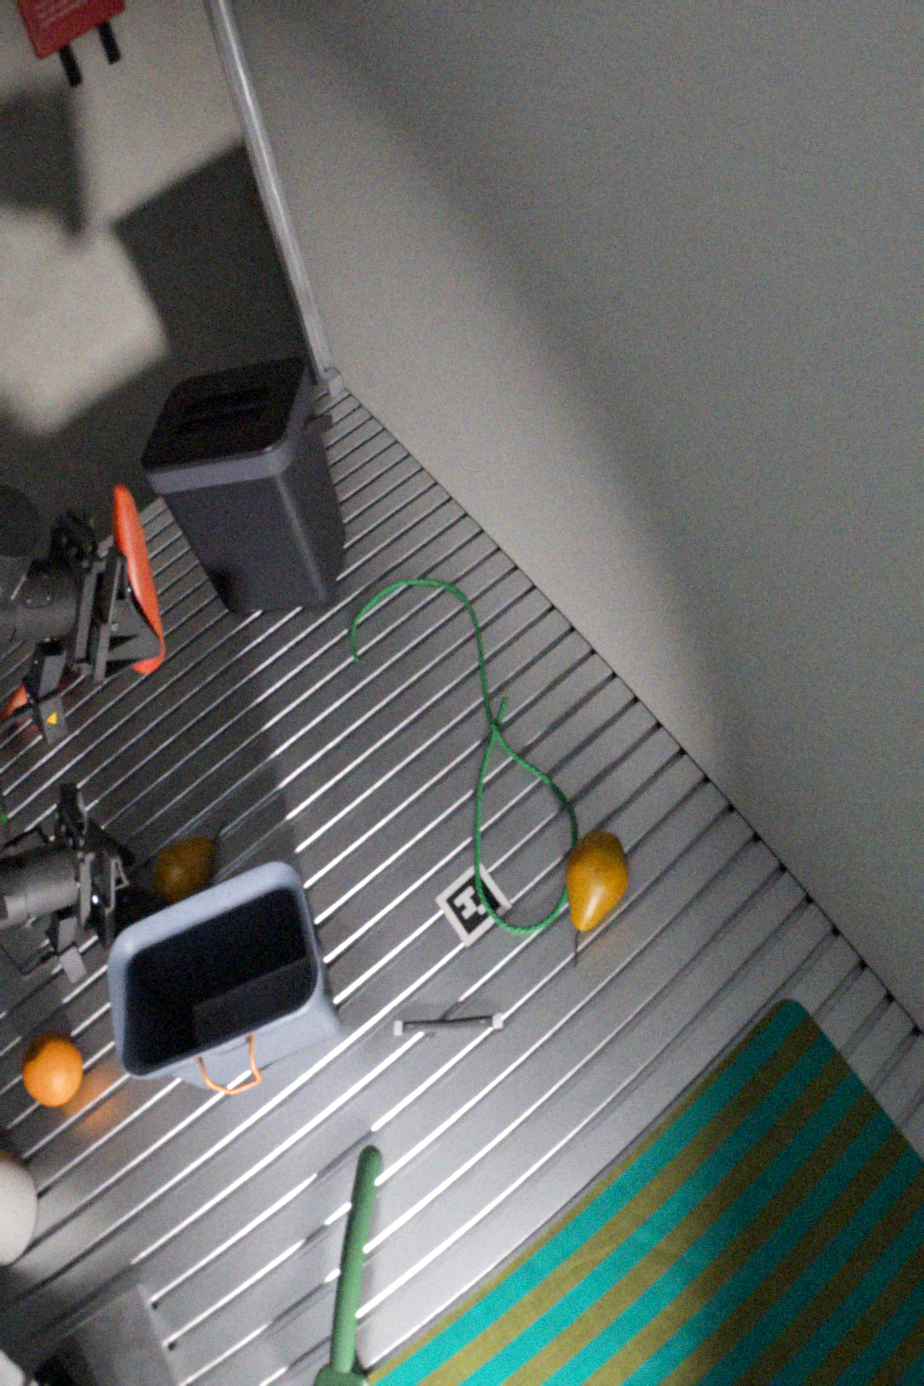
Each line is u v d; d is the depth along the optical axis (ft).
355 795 2.985
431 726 3.071
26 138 3.814
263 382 3.015
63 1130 2.542
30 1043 2.506
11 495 1.699
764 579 1.914
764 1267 1.924
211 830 3.034
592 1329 1.945
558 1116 2.279
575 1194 2.158
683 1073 2.263
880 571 1.523
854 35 0.948
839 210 1.168
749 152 1.270
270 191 3.497
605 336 1.998
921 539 1.376
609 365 2.052
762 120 1.202
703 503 1.993
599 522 2.555
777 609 1.923
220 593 3.456
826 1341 1.778
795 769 2.191
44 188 4.052
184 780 3.180
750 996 2.331
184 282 4.976
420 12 1.867
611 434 2.223
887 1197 1.927
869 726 1.791
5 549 1.636
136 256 4.666
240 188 4.833
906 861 1.878
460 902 2.692
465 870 2.748
